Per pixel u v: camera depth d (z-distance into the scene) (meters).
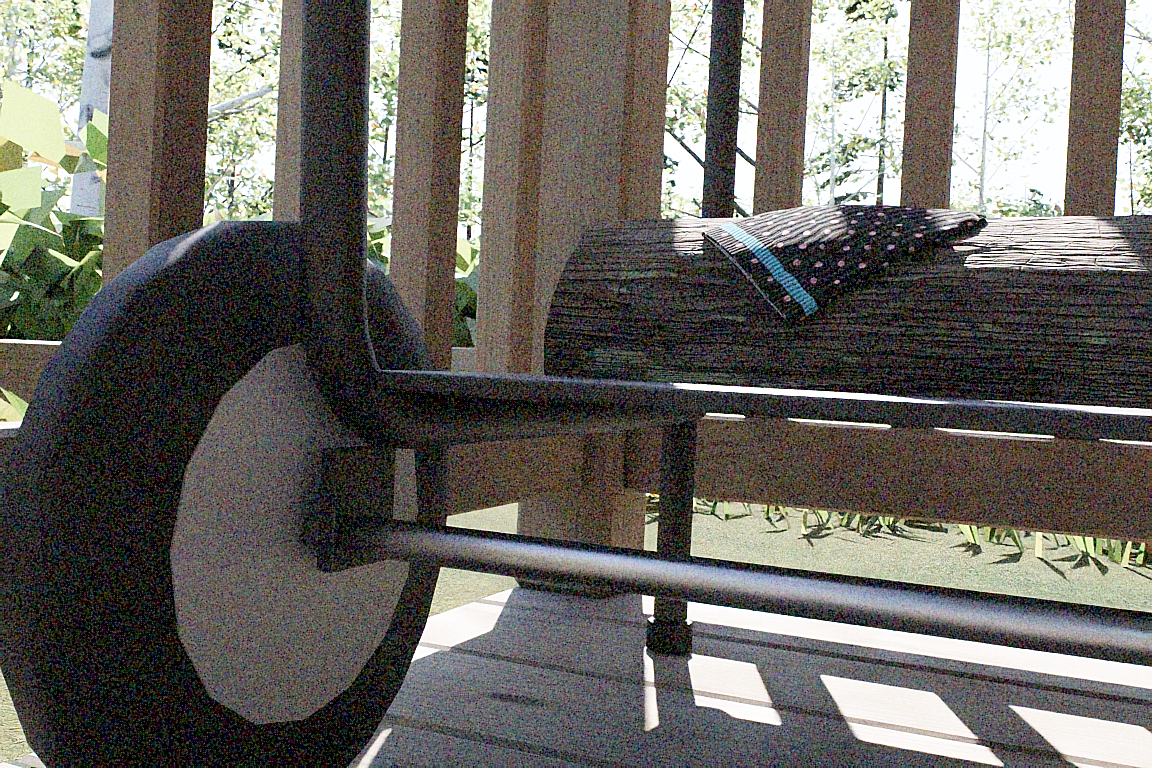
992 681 0.758
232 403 0.409
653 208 0.999
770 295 0.501
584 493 0.954
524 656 0.756
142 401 0.375
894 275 0.492
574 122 0.960
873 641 0.847
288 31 0.627
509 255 0.833
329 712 0.474
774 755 0.584
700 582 0.379
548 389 0.401
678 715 0.643
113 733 0.374
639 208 0.969
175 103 0.520
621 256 0.551
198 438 0.396
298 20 0.624
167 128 0.516
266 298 0.425
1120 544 1.334
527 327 0.851
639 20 0.947
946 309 0.471
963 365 0.464
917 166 0.868
